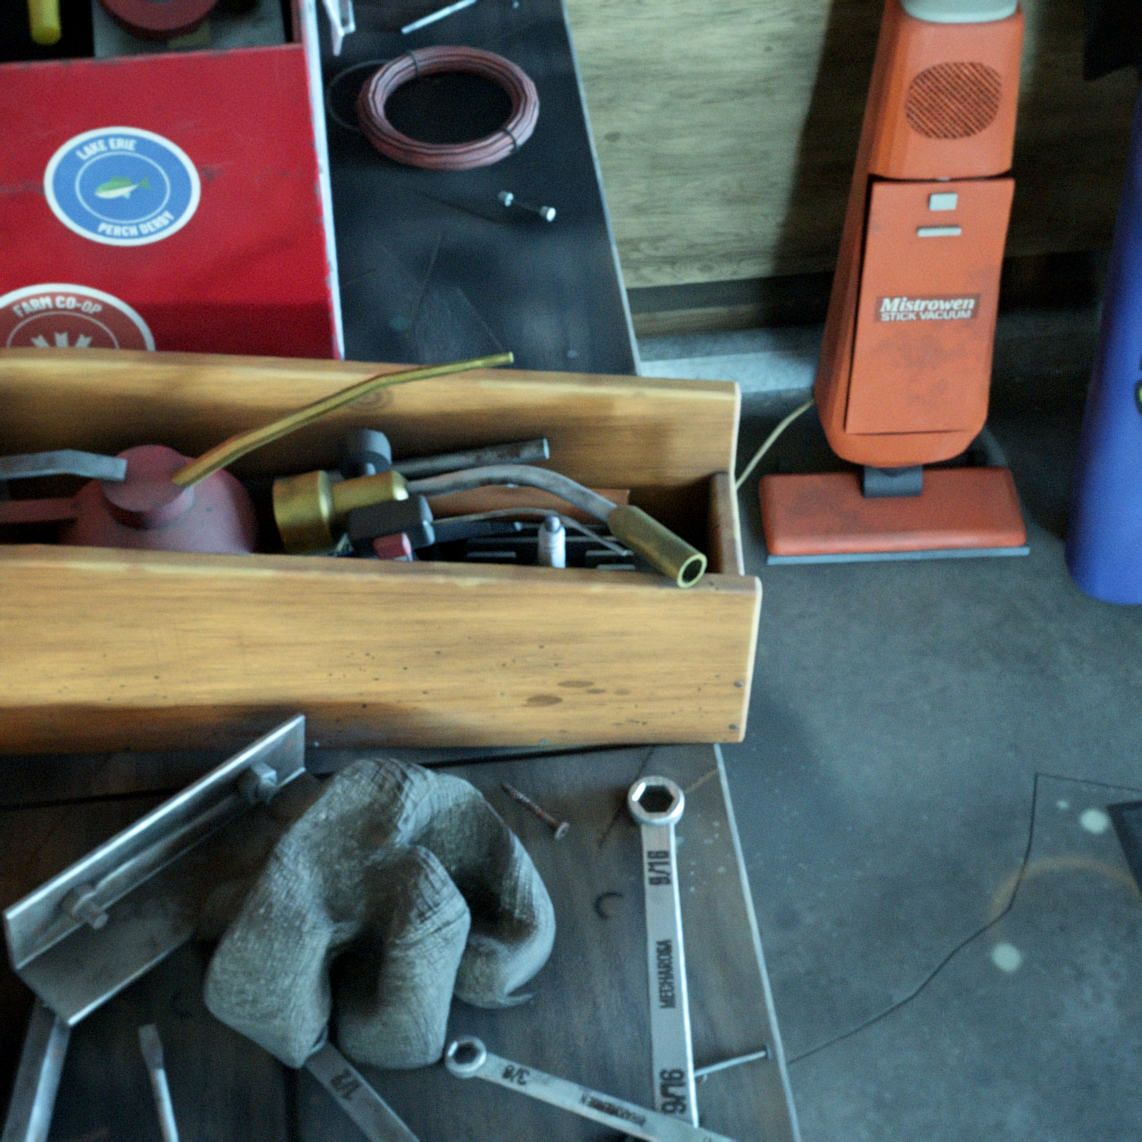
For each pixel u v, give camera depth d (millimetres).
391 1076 828
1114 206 2241
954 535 2188
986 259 1978
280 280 925
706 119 2080
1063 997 1897
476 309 1100
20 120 842
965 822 2013
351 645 866
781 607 2174
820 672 2123
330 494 888
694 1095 825
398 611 849
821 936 1934
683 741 926
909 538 2186
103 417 915
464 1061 833
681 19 1984
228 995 816
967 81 1855
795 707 2095
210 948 863
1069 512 2260
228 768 867
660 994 843
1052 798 2031
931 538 2187
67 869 824
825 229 2213
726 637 868
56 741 913
